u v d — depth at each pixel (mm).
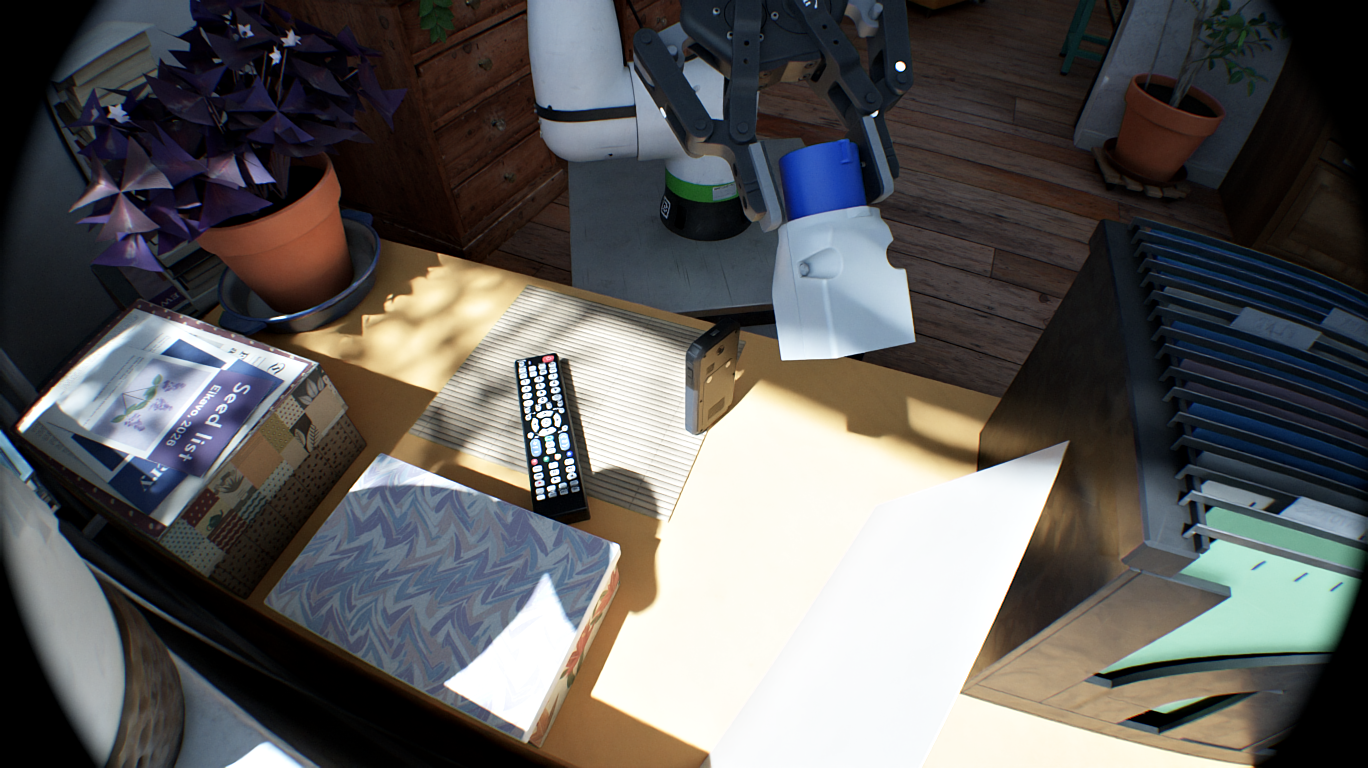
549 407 607
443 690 393
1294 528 244
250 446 464
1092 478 337
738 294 879
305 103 593
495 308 739
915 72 2662
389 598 433
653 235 970
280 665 976
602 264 922
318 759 475
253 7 635
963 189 2025
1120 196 2033
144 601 400
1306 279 370
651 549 537
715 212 931
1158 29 1850
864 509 563
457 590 439
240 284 739
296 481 526
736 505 565
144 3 1060
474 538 466
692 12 271
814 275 279
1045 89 2604
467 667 403
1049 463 383
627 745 435
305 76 598
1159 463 278
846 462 596
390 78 1346
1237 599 272
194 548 431
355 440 588
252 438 464
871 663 367
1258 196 1775
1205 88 1901
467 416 627
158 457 442
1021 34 3075
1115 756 418
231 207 553
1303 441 283
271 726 482
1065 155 2208
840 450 606
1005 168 2125
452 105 1459
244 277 664
